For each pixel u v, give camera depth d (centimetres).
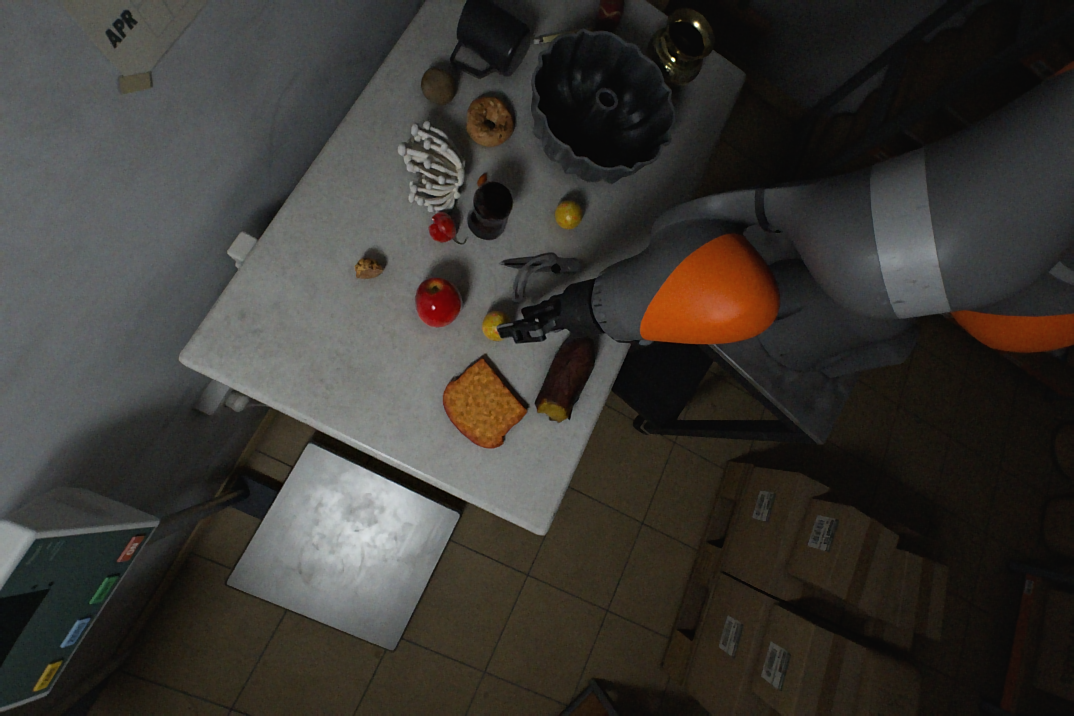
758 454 184.1
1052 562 217.5
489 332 71.5
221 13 50.5
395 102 76.5
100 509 60.1
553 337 78.2
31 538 49.9
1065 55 113.9
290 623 135.7
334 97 81.1
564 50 77.9
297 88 69.8
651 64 79.4
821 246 37.8
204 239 67.1
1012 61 117.7
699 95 92.9
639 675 160.3
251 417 124.4
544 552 157.5
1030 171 29.0
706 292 45.6
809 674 119.9
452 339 73.8
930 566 138.2
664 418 151.2
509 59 76.1
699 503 174.7
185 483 105.2
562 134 82.6
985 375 222.3
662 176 88.1
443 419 71.9
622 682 158.5
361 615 130.6
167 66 47.6
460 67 78.7
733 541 158.3
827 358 87.3
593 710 148.5
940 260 32.4
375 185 73.8
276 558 127.0
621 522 165.8
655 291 49.3
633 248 84.4
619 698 157.5
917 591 135.9
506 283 77.3
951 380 216.3
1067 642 184.9
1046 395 230.6
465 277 75.7
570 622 156.6
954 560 202.7
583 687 154.9
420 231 74.7
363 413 69.0
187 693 127.5
